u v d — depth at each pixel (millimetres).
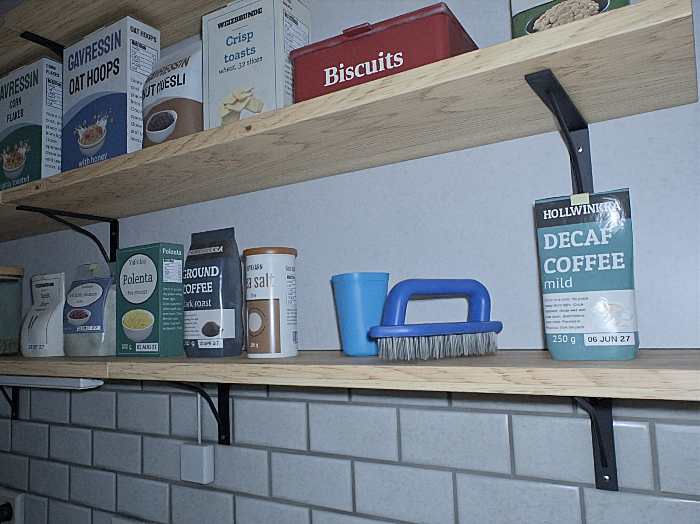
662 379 413
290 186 894
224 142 673
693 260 595
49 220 1106
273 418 880
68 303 955
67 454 1162
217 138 677
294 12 782
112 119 930
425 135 674
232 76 786
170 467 996
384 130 650
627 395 424
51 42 1031
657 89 559
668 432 595
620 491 617
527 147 697
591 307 514
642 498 604
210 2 929
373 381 541
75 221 1126
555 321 531
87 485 1120
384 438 774
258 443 893
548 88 535
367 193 817
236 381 635
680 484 586
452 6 764
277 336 714
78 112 987
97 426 1117
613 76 524
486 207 720
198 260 799
